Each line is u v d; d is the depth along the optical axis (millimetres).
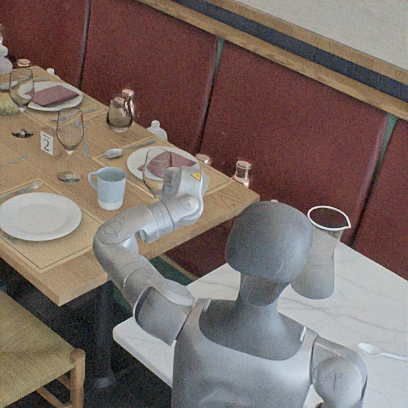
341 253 1930
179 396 1147
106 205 1967
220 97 2593
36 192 1972
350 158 2295
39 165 2130
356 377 1056
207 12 2589
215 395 1111
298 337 1088
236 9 2473
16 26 3300
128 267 1198
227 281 1785
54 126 2321
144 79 2828
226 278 1794
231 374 1081
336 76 2246
